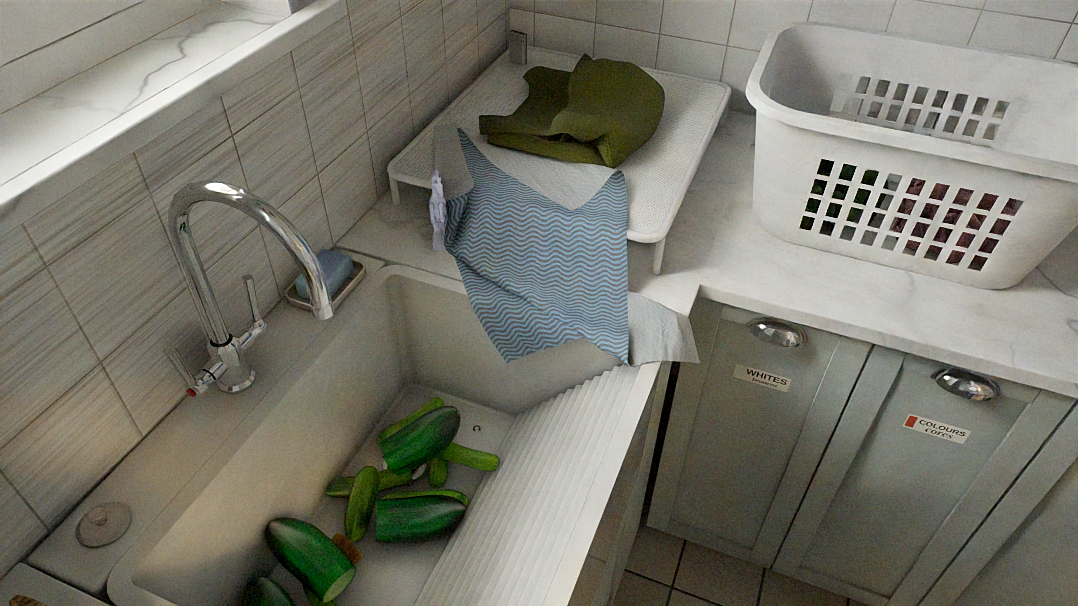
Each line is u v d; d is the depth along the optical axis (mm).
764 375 1355
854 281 1251
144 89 881
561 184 1291
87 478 922
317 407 1138
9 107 838
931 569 1504
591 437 1053
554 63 1654
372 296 1209
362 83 1253
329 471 1225
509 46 1634
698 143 1409
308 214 1209
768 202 1294
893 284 1248
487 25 1648
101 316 876
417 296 1261
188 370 958
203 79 902
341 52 1176
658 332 1148
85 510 908
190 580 954
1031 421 1189
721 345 1349
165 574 905
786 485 1510
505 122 1360
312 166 1184
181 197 824
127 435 966
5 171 747
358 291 1211
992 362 1122
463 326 1264
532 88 1514
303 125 1135
